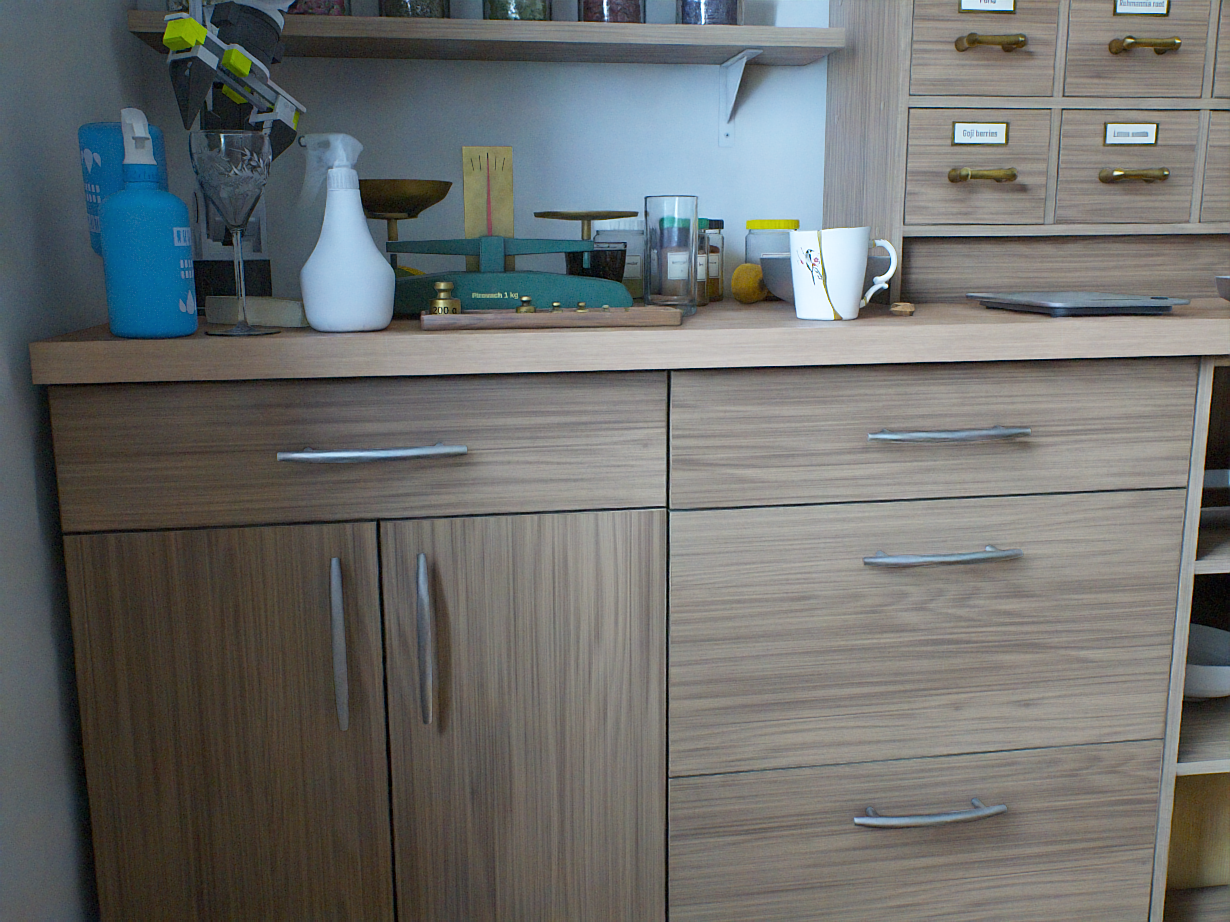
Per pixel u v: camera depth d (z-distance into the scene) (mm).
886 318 1245
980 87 1450
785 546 1199
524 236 1674
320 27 1419
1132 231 1521
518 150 1650
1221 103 1508
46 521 1100
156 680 1119
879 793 1273
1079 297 1304
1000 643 1262
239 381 1078
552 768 1204
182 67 1034
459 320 1120
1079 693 1290
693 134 1686
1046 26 1449
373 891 1197
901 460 1202
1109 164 1497
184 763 1139
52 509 1118
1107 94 1479
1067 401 1220
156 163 1043
